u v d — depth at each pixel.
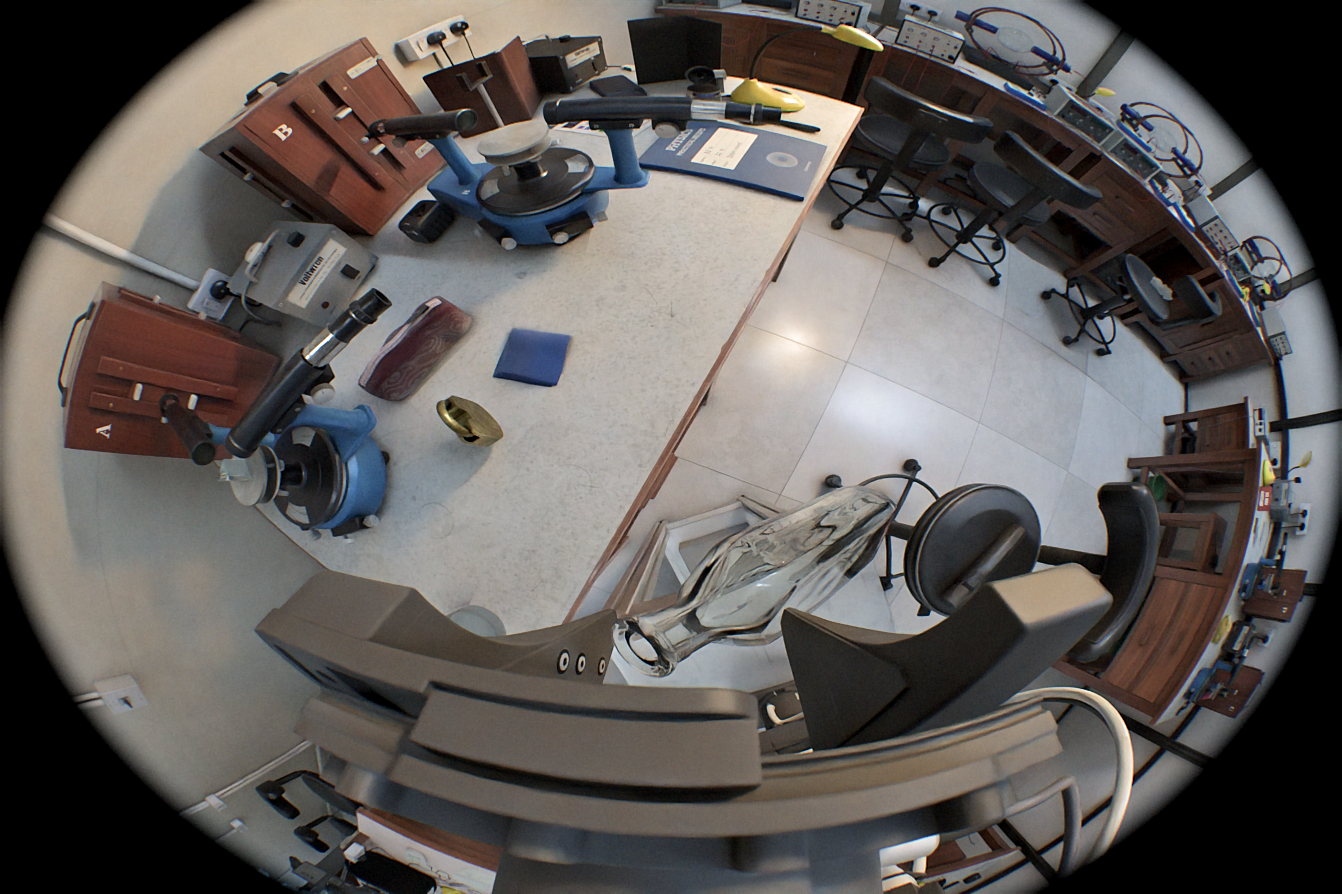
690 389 0.450
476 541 0.440
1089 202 0.588
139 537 0.346
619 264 0.474
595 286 0.472
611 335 0.462
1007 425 1.272
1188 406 1.155
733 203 0.480
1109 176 0.592
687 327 0.459
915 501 1.261
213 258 0.374
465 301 0.480
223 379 0.381
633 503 0.438
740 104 0.256
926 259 1.370
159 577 0.394
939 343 1.324
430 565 0.439
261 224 0.433
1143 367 1.249
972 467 1.262
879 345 1.334
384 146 0.364
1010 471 1.250
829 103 0.512
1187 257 0.672
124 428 0.211
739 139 0.487
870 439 1.296
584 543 0.435
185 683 0.361
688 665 0.385
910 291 1.355
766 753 0.240
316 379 0.267
